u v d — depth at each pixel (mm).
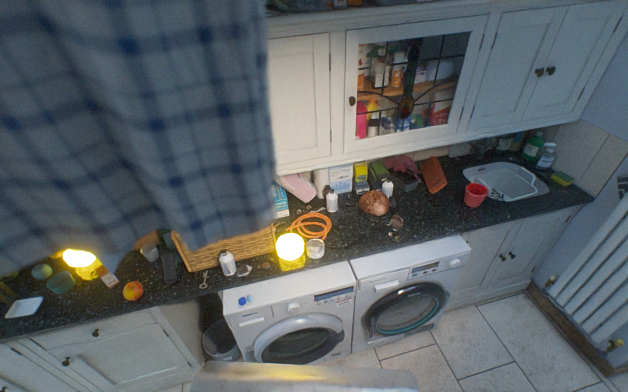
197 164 300
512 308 2144
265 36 283
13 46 208
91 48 211
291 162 1381
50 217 301
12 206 287
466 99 1399
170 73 242
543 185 1833
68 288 1352
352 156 1440
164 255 1383
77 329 1327
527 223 1714
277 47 1065
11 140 243
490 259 1886
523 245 1881
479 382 1806
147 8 210
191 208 319
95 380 1609
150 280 1379
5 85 216
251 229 372
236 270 1400
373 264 1458
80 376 1552
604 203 1629
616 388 1755
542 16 1241
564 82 1496
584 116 1641
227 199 340
